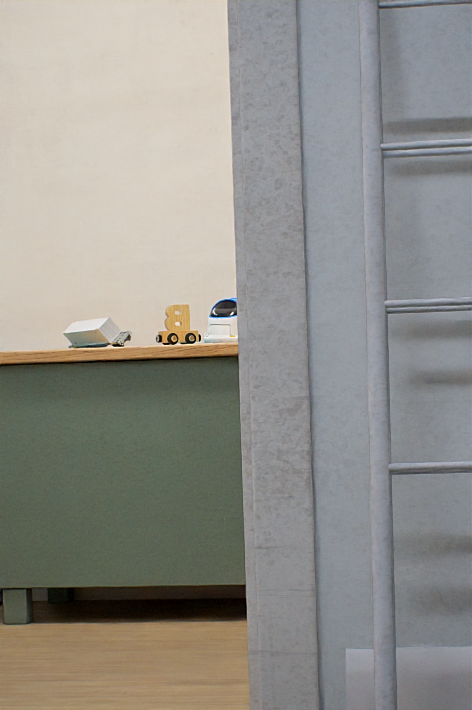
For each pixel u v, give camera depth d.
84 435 2.776
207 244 3.113
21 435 2.792
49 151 3.161
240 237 1.483
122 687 2.135
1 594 3.074
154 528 2.755
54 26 3.165
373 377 1.332
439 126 1.462
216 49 3.119
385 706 1.285
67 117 3.158
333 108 1.475
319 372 1.472
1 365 2.800
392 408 1.462
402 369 1.462
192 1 3.128
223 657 2.361
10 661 2.384
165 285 3.123
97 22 3.153
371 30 1.383
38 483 2.785
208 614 2.846
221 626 2.688
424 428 1.458
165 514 2.753
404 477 1.459
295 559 1.457
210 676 2.200
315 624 1.455
